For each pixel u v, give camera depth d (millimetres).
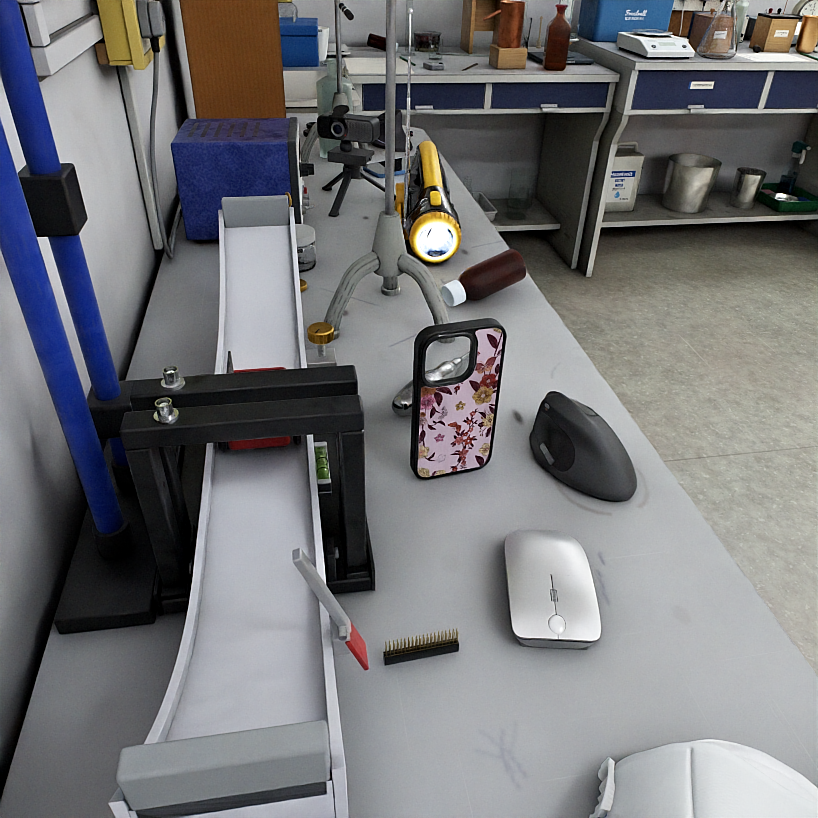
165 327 809
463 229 1085
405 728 416
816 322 2411
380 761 399
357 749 405
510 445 643
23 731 408
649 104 2268
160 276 921
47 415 533
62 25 627
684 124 2997
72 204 420
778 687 444
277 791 241
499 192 3041
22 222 356
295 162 952
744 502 1647
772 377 2108
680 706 431
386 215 751
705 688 442
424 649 452
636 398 1997
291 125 1006
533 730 417
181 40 1441
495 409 576
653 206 3005
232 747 229
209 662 359
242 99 1281
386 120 695
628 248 2917
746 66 2227
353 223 1095
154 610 473
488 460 609
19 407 482
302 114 1686
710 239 3025
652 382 2069
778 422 1917
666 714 427
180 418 399
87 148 696
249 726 299
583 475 582
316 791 245
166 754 227
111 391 505
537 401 702
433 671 448
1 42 367
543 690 439
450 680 443
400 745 407
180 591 468
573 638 454
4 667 427
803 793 356
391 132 700
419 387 537
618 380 2074
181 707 321
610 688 441
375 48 2563
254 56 1243
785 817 326
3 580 436
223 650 369
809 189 3106
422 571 516
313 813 255
